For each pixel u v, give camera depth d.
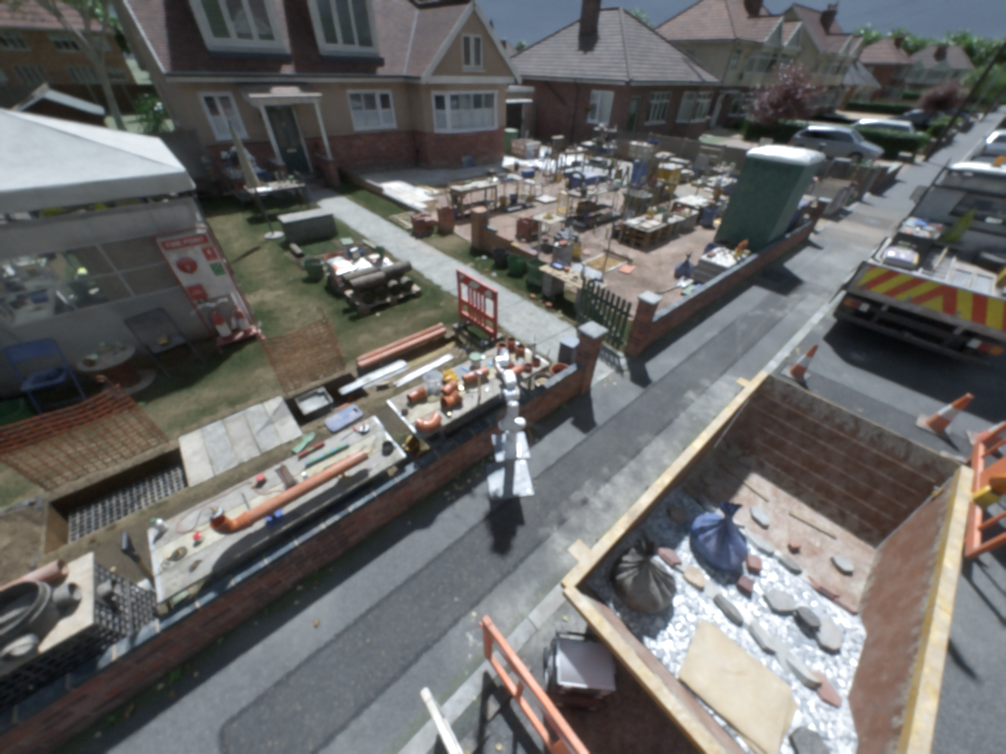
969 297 4.940
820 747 2.009
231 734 2.442
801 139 19.195
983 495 2.733
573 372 4.643
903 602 2.547
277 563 2.856
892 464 3.322
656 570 2.421
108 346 4.774
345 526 3.180
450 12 13.000
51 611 2.178
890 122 20.527
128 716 2.488
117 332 5.027
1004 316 4.783
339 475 3.087
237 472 3.974
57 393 4.803
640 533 3.094
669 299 7.231
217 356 5.503
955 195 6.794
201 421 4.514
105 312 4.843
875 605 2.817
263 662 2.737
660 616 2.515
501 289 7.380
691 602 2.586
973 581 3.304
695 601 2.592
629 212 10.868
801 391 3.738
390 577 3.210
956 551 2.483
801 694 2.217
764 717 2.112
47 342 4.418
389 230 9.795
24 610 2.199
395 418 4.643
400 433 4.457
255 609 2.956
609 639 2.052
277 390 4.972
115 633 2.406
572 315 6.650
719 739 1.886
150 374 5.128
